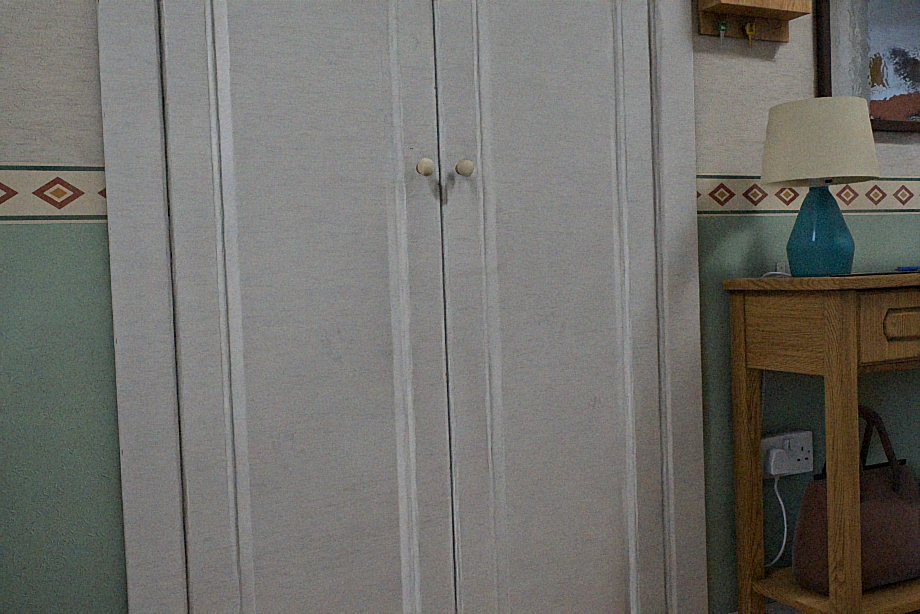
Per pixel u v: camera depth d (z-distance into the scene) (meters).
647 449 1.803
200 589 1.438
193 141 1.420
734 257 1.887
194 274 1.425
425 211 1.590
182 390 1.422
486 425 1.652
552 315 1.705
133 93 1.366
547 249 1.697
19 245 1.318
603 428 1.758
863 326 1.627
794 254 1.756
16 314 1.318
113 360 1.376
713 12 1.840
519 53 1.664
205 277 1.432
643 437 1.798
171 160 1.408
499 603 1.678
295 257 1.494
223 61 1.443
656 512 1.815
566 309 1.717
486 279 1.655
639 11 1.775
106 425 1.373
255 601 1.476
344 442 1.536
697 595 1.843
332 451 1.527
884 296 1.648
